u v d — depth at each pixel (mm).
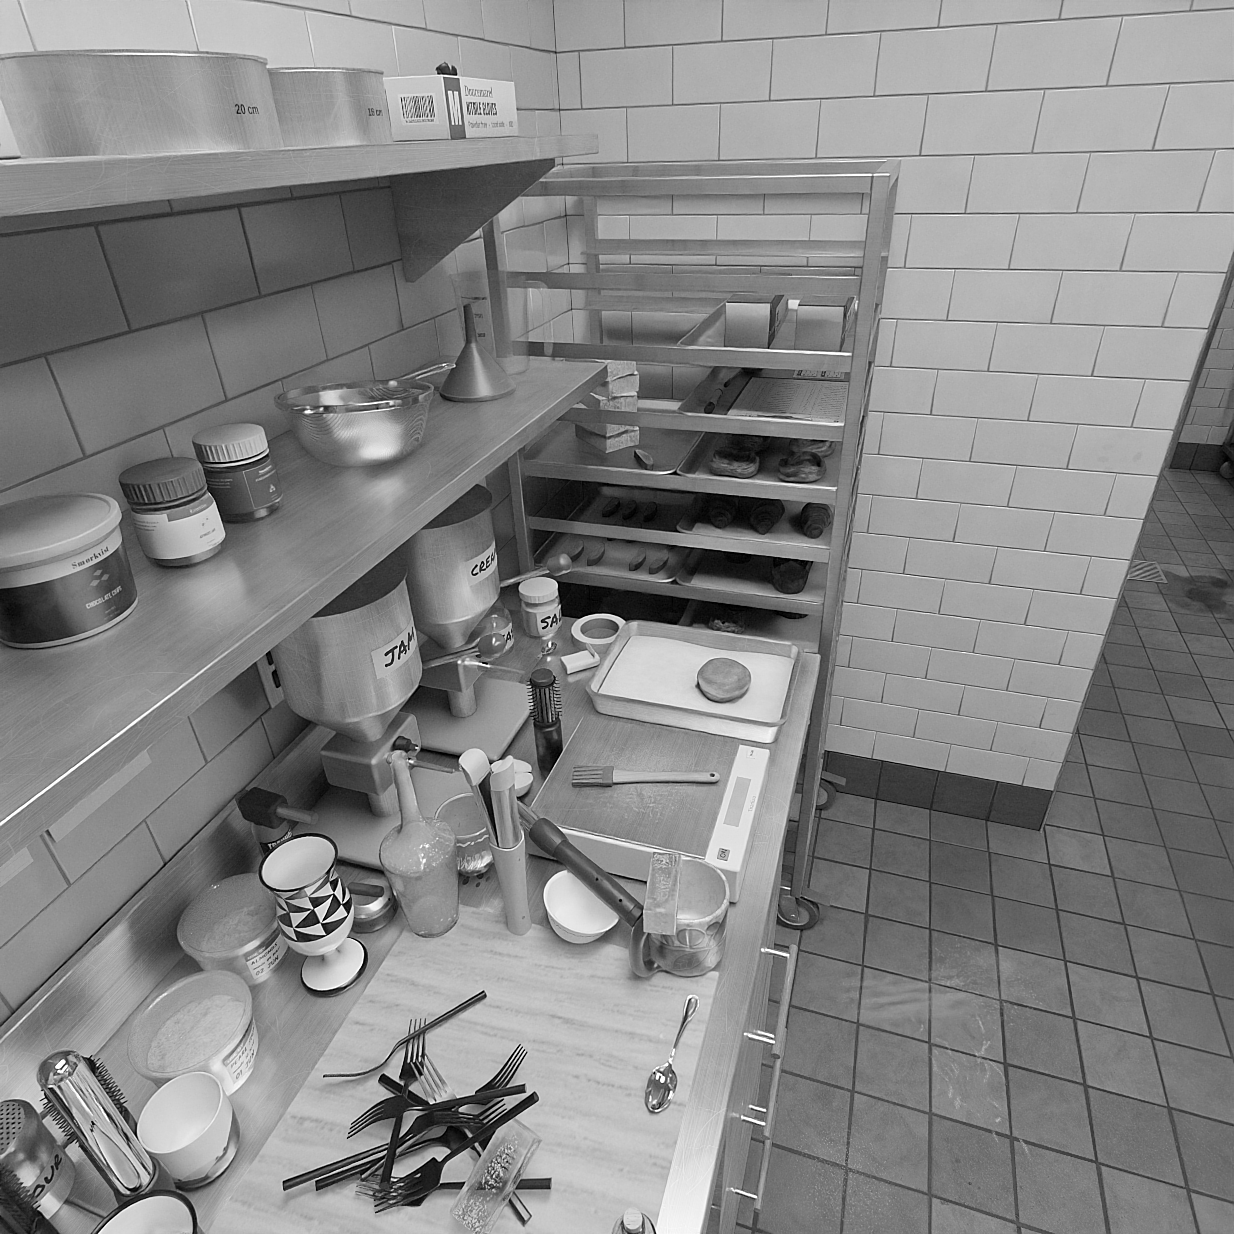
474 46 1392
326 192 1094
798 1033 1816
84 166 461
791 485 1458
